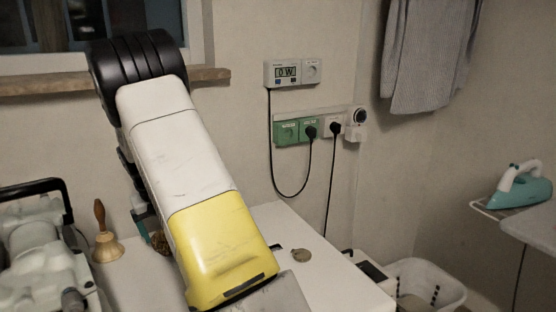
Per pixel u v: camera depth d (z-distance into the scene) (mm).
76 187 1050
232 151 1251
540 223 1050
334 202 1573
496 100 1451
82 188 1059
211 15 1076
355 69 1381
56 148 991
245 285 306
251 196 1354
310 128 1291
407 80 1323
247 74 1181
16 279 503
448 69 1431
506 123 1431
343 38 1308
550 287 1387
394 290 1320
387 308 769
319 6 1219
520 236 1009
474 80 1518
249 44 1149
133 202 814
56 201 683
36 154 974
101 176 1073
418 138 1691
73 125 992
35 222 613
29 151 963
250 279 310
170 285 823
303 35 1228
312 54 1270
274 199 1410
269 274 321
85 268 532
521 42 1335
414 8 1220
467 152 1602
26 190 571
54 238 591
